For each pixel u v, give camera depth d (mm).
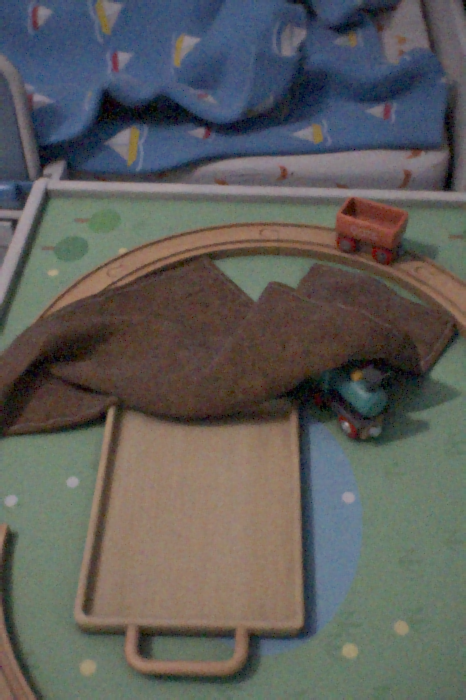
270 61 1158
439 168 1203
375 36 1423
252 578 597
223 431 689
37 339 712
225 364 673
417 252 854
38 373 721
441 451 680
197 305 797
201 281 821
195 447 678
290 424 689
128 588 593
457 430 695
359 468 670
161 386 691
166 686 551
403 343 663
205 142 1205
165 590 592
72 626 581
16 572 610
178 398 682
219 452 675
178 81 1233
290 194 906
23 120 1111
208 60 1215
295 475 646
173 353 708
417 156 1200
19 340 743
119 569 604
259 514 634
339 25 1401
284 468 663
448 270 816
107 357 736
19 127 1122
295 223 869
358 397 660
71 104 1174
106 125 1192
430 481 660
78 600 576
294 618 573
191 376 678
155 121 1224
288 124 1235
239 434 687
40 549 623
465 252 853
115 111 1266
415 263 823
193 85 1237
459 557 614
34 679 555
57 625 581
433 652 565
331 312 668
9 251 843
